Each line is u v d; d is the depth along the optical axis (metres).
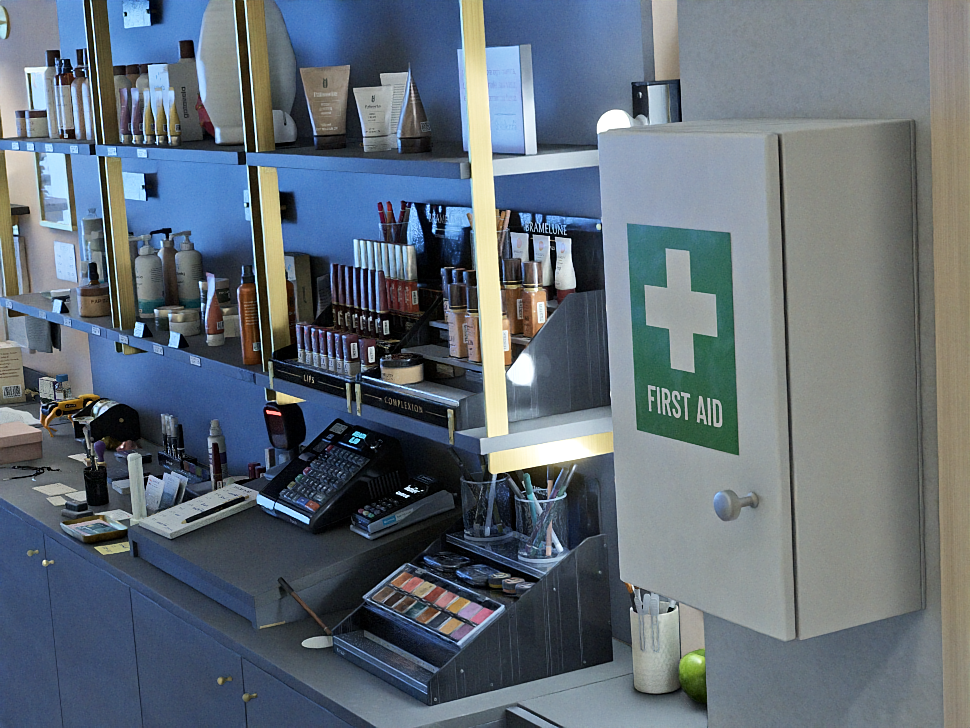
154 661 3.428
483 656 2.733
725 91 1.569
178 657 3.312
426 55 3.219
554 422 2.728
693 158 1.394
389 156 2.840
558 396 2.780
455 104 3.156
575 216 2.854
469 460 3.279
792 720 1.605
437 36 3.177
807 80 1.478
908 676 1.470
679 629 2.823
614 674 2.787
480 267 2.616
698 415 1.431
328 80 3.143
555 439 2.706
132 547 3.606
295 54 3.667
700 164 1.387
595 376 2.808
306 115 3.661
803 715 1.591
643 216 1.459
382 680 2.822
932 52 1.337
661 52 2.673
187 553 3.385
